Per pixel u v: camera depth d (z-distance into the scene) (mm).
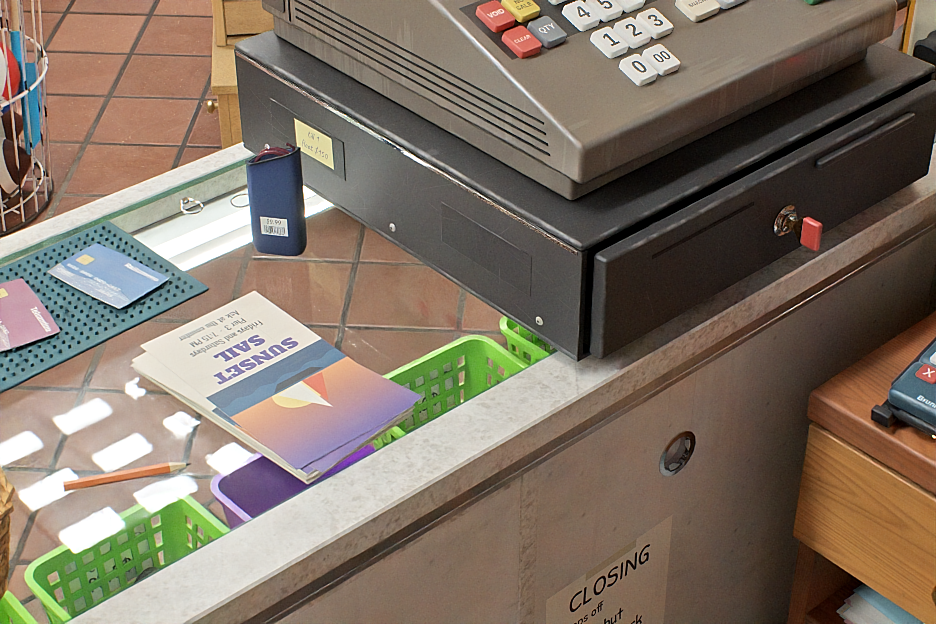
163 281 1297
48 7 3946
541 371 1213
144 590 1031
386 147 1280
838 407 1340
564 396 1189
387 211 1315
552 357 1227
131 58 3730
